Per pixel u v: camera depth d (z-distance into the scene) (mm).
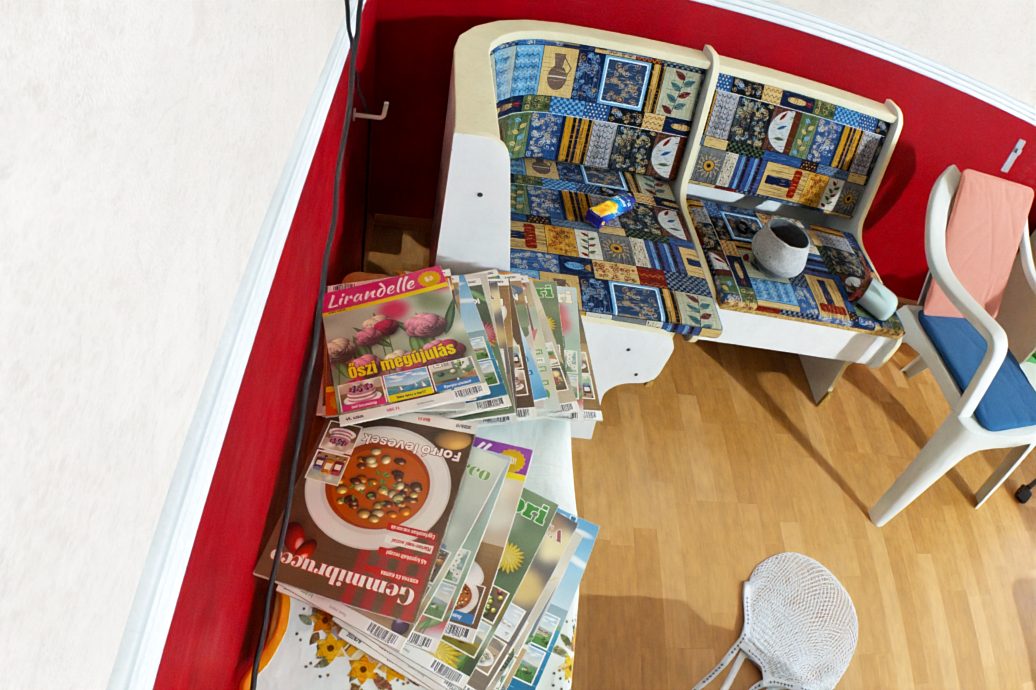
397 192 1987
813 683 1055
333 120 967
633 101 1392
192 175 379
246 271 540
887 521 1265
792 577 1234
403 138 1826
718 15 1304
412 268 1957
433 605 681
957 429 1036
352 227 1515
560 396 885
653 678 1127
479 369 857
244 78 457
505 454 815
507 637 684
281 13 538
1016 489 1275
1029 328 1382
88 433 283
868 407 1542
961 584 1126
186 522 416
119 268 296
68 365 258
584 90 1405
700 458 1476
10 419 217
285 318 764
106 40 244
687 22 1346
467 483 773
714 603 1221
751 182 1439
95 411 288
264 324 648
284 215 628
